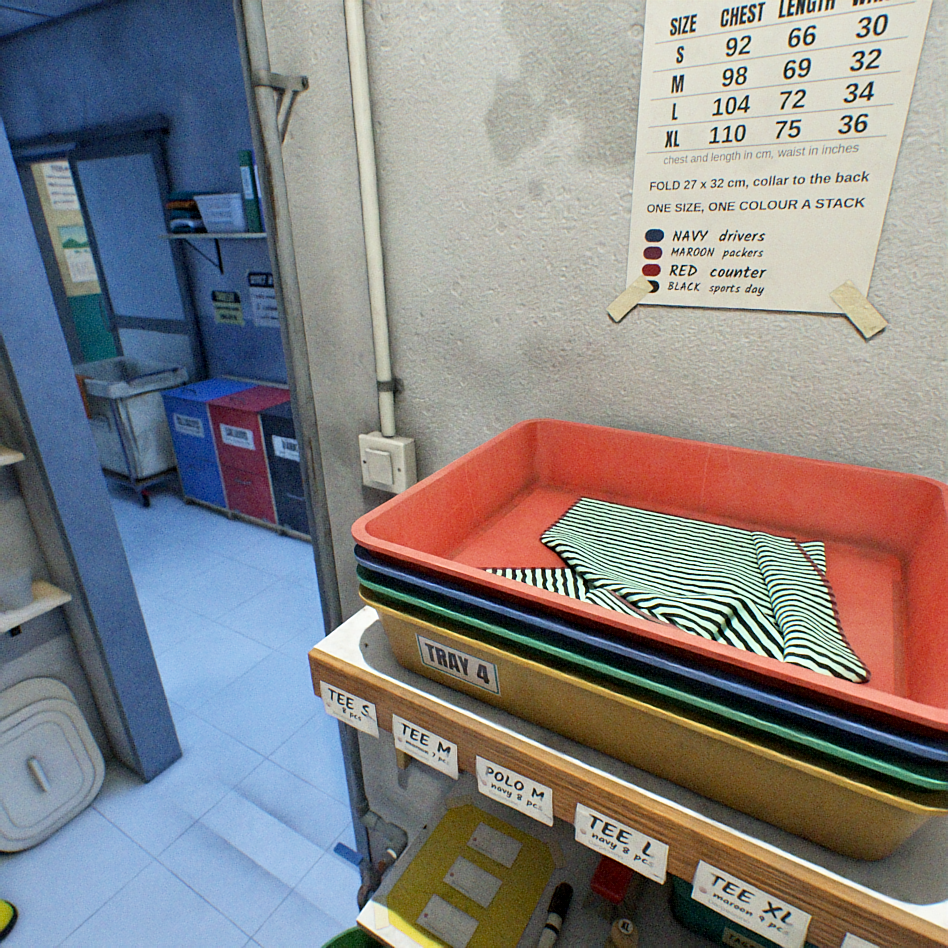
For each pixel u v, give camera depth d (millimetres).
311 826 1798
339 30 694
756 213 542
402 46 662
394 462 838
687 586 491
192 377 4057
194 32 3097
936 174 473
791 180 521
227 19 2964
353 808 1296
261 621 2722
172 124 3403
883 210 496
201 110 3255
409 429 848
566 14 568
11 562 1675
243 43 763
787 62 495
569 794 409
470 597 399
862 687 292
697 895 379
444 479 545
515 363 725
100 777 1902
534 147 626
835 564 524
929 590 420
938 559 427
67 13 3490
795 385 576
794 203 525
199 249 3645
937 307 501
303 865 1690
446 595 422
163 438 3872
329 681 516
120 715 1853
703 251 575
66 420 1540
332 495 984
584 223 626
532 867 721
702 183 556
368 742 1184
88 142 3839
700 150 548
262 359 3692
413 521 510
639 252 606
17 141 4238
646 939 647
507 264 686
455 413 797
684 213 572
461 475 567
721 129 534
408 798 1179
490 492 611
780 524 572
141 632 1829
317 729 2138
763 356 582
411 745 484
